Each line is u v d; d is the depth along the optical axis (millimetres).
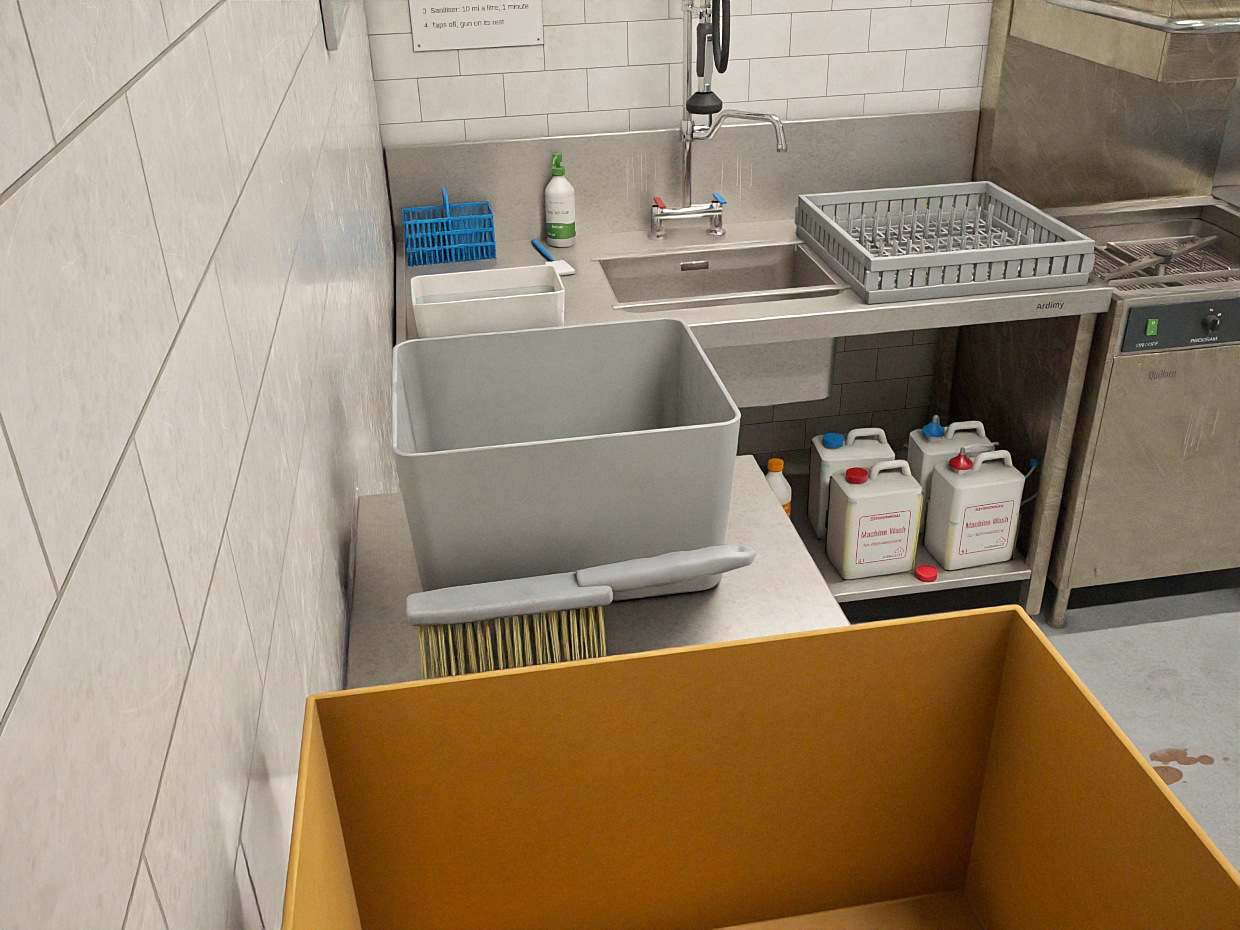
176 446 458
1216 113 2905
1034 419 2773
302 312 898
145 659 386
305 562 774
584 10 2620
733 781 620
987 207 2835
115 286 397
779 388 2530
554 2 2601
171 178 498
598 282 2551
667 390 1127
